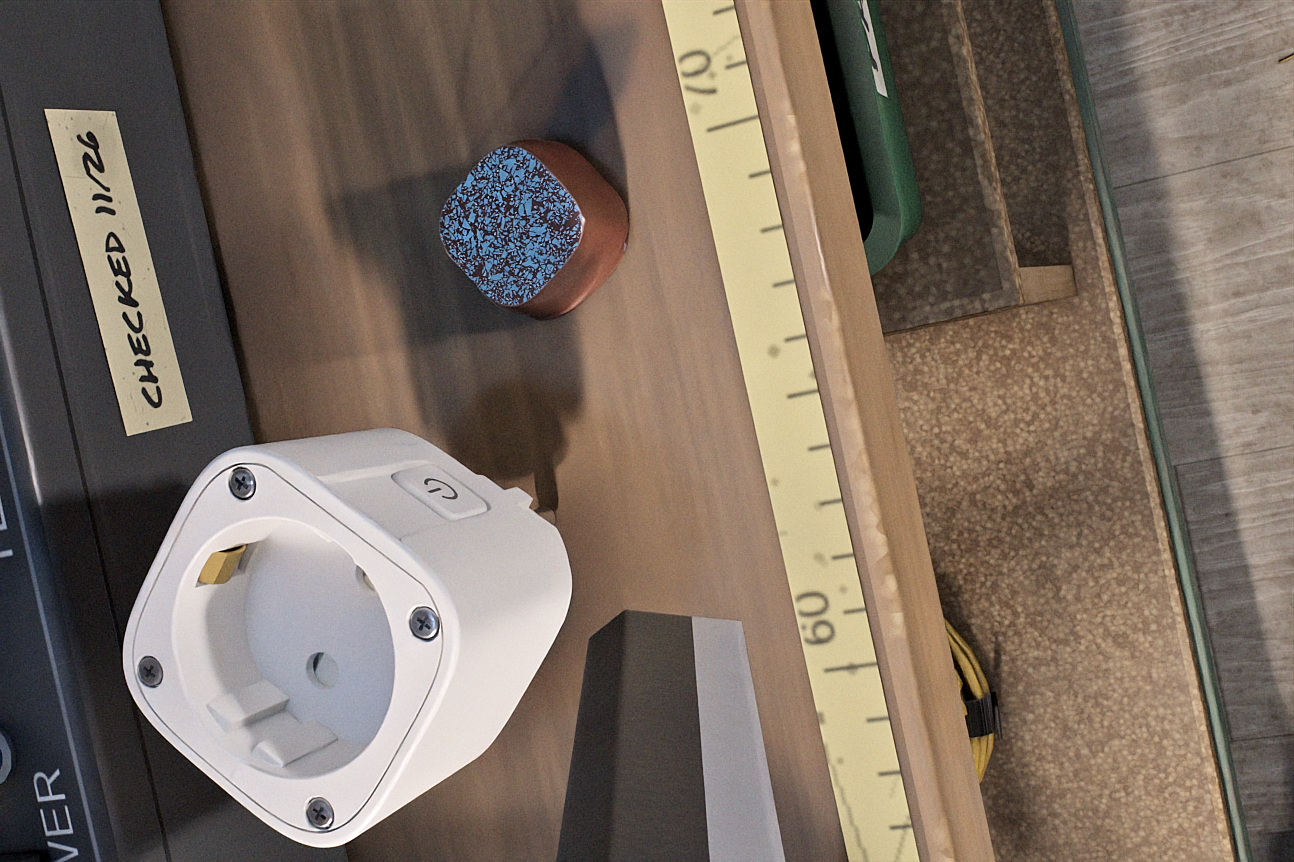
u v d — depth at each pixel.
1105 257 0.892
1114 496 0.903
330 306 0.322
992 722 0.924
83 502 0.282
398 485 0.250
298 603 0.256
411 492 0.249
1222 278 1.058
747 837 0.065
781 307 0.286
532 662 0.259
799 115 0.286
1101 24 1.072
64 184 0.292
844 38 0.531
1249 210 1.048
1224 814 0.896
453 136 0.308
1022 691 0.933
